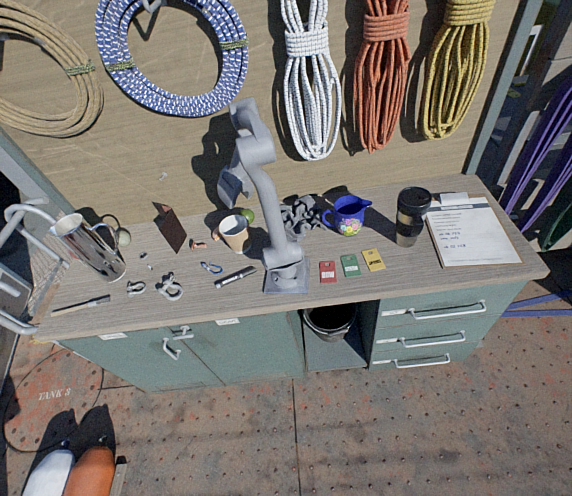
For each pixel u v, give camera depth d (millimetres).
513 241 946
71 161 1047
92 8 741
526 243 935
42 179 1074
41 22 720
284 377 1480
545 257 1795
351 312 1447
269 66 860
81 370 1778
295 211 1113
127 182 1125
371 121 915
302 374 1467
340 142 1051
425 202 855
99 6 700
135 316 982
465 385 1434
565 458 1216
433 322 1125
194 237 1176
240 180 921
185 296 1002
